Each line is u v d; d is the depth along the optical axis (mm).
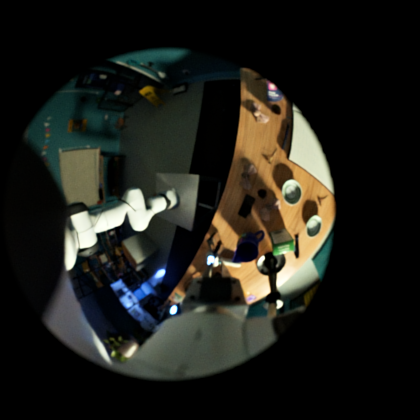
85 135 1815
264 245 302
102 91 1123
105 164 2346
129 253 2272
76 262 3236
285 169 176
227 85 448
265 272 295
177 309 462
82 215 263
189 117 1091
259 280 322
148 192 2314
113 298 4264
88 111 1359
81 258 3433
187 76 564
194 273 660
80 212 254
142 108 1618
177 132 1337
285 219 218
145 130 1800
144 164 2145
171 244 2254
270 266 254
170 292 3190
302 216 154
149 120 1623
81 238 251
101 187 2741
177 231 1999
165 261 2667
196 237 1709
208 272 159
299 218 166
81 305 1768
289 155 142
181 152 1432
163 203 644
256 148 234
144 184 2343
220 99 659
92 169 2648
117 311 3606
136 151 2231
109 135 2407
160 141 1634
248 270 370
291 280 524
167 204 667
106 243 4395
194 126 1114
